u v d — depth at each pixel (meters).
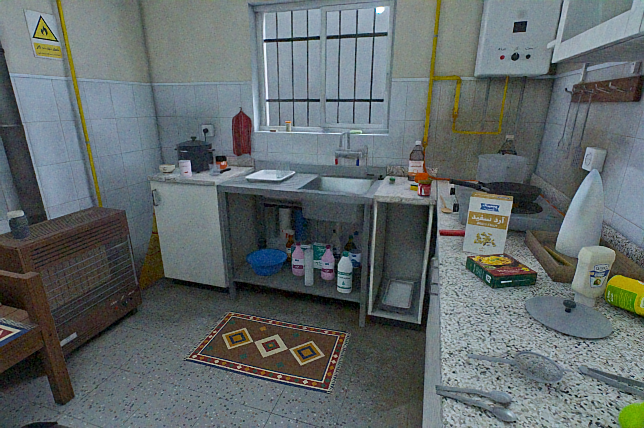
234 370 1.828
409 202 1.834
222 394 1.681
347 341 2.055
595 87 1.264
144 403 1.630
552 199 1.715
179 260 2.524
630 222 1.082
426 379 1.472
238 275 2.454
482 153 2.159
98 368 1.845
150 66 2.705
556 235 1.190
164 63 2.659
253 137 2.614
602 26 0.681
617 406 0.566
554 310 0.801
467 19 1.975
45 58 1.992
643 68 1.098
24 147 1.830
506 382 0.614
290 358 1.911
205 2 2.417
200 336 2.099
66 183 2.179
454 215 1.530
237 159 2.693
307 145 2.500
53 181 2.102
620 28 0.611
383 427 1.511
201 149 2.414
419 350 1.982
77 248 1.871
